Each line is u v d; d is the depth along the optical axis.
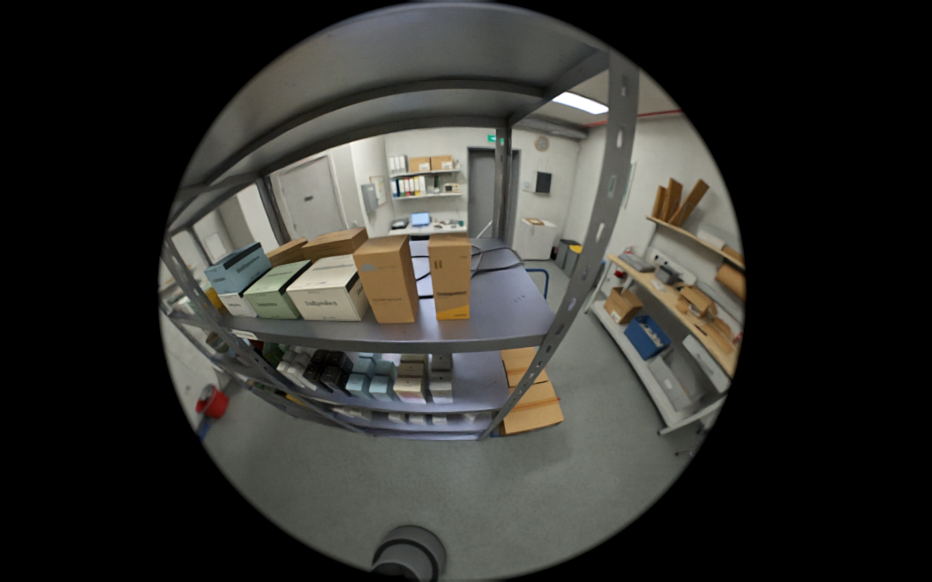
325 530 0.403
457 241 0.209
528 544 0.399
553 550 0.327
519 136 2.235
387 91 0.171
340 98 0.164
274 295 0.238
